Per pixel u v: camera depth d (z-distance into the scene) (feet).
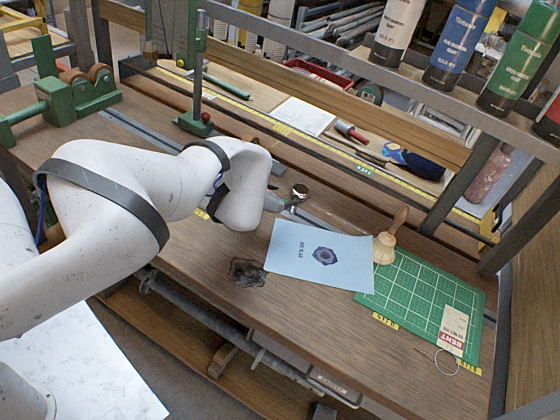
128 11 3.337
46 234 4.593
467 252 3.187
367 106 2.724
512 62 1.744
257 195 1.755
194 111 3.301
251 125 3.612
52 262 0.814
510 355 2.481
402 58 2.106
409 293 2.524
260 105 4.528
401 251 2.825
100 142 1.068
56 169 0.941
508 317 3.046
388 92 12.713
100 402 2.117
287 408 3.675
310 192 3.146
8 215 0.919
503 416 1.956
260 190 1.763
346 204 3.129
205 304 4.389
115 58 10.353
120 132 3.215
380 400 1.992
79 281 0.882
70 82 3.048
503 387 2.527
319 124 4.451
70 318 2.469
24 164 2.698
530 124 2.040
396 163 4.129
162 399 4.086
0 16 4.304
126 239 0.922
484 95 1.940
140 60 4.300
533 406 1.746
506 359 2.707
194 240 2.491
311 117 4.542
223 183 1.750
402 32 1.948
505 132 1.845
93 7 3.526
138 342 4.529
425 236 3.134
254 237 2.629
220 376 3.783
